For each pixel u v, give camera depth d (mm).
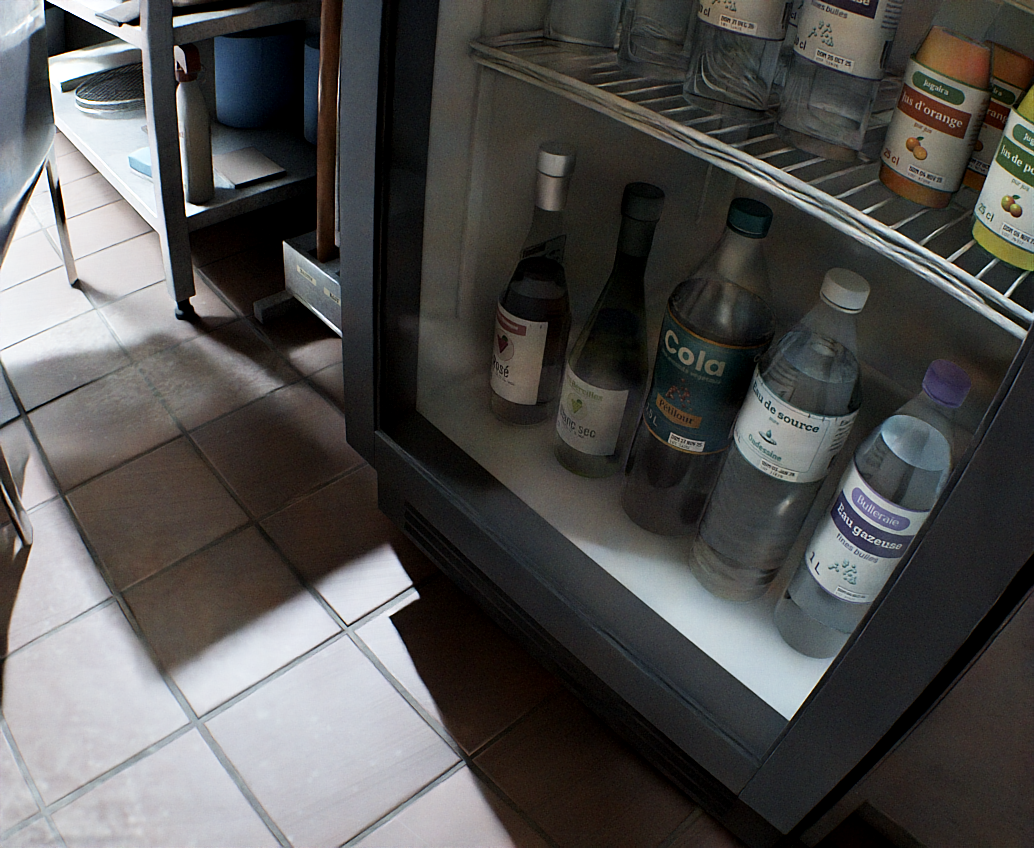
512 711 837
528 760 795
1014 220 402
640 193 639
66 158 1745
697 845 737
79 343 1201
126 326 1248
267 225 1537
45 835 631
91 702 757
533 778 780
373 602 918
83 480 988
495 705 840
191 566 917
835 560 606
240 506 998
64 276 1344
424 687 846
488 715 830
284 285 1380
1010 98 458
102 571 888
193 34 1001
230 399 1145
